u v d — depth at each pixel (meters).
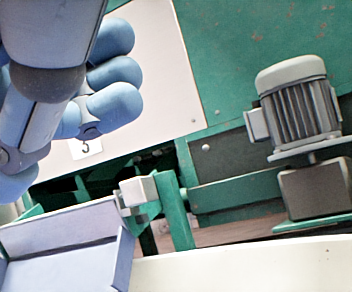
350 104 1.006
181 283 1.123
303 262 0.861
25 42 0.107
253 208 1.162
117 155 1.340
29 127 0.129
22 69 0.117
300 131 0.942
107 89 0.161
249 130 1.010
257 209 1.157
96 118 0.161
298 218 0.971
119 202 1.061
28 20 0.102
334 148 1.041
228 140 1.165
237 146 1.156
